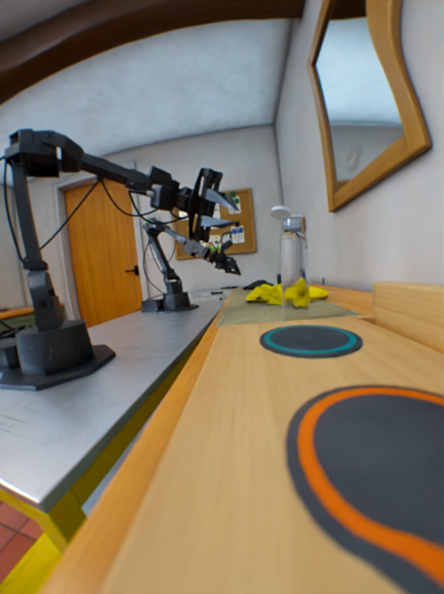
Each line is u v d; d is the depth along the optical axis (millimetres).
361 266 649
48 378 305
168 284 958
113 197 1958
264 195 1738
